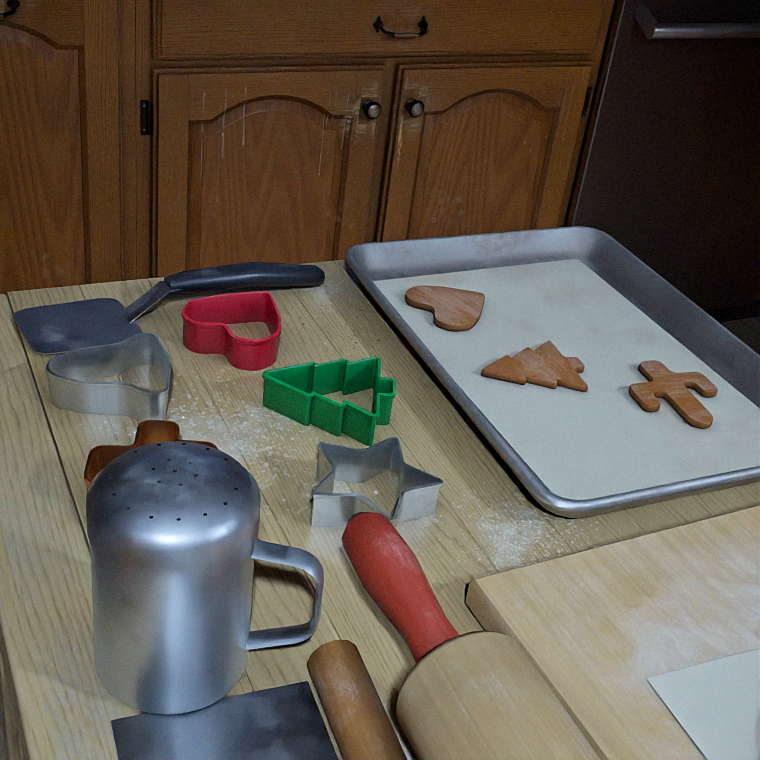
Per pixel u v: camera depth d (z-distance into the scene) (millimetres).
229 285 781
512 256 904
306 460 649
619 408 734
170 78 1782
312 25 1833
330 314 799
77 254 1888
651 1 2084
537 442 689
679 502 657
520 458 673
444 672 435
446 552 595
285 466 642
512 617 533
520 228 2261
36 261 1861
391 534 520
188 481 450
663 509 650
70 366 679
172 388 696
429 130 2045
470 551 598
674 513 648
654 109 2230
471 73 2010
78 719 475
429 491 608
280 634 495
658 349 808
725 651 531
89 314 757
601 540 619
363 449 625
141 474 451
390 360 755
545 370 751
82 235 1875
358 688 476
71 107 1746
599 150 2229
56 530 573
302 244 2063
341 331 780
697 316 823
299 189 1996
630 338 817
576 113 2157
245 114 1874
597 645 524
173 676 468
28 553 557
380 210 2104
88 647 510
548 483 654
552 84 2097
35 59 1681
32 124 1733
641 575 571
